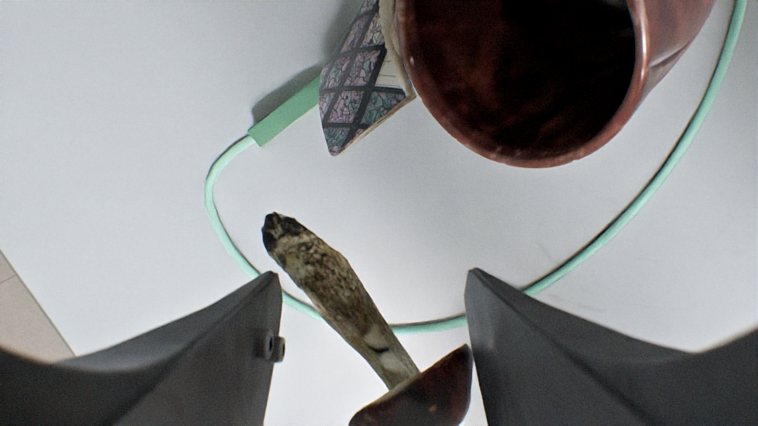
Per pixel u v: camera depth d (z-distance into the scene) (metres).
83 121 0.286
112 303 0.313
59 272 0.308
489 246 0.304
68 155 0.291
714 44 0.277
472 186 0.295
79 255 0.306
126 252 0.305
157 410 0.069
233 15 0.273
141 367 0.067
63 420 0.051
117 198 0.297
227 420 0.099
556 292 0.311
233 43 0.276
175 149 0.290
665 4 0.158
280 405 0.330
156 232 0.302
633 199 0.297
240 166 0.293
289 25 0.274
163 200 0.297
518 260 0.306
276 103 0.284
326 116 0.240
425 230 0.302
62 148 0.290
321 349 0.321
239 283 0.310
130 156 0.291
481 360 0.130
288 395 0.328
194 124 0.287
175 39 0.276
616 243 0.304
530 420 0.095
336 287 0.138
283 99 0.284
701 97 0.283
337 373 0.325
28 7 0.272
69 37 0.276
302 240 0.139
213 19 0.273
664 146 0.290
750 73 0.280
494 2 0.236
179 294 0.312
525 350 0.096
